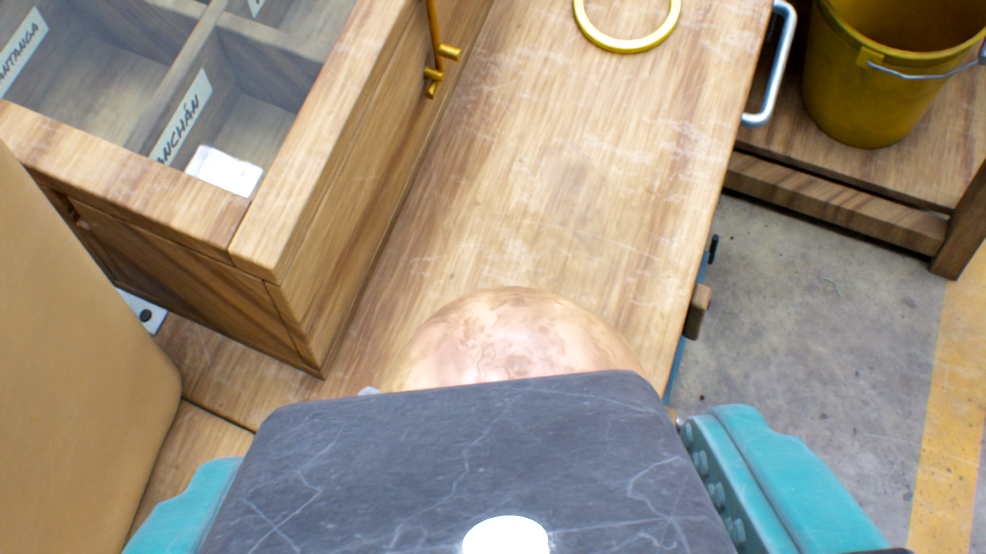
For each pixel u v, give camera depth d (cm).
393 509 5.1
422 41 54.8
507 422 6.0
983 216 129.8
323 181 46.7
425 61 56.1
